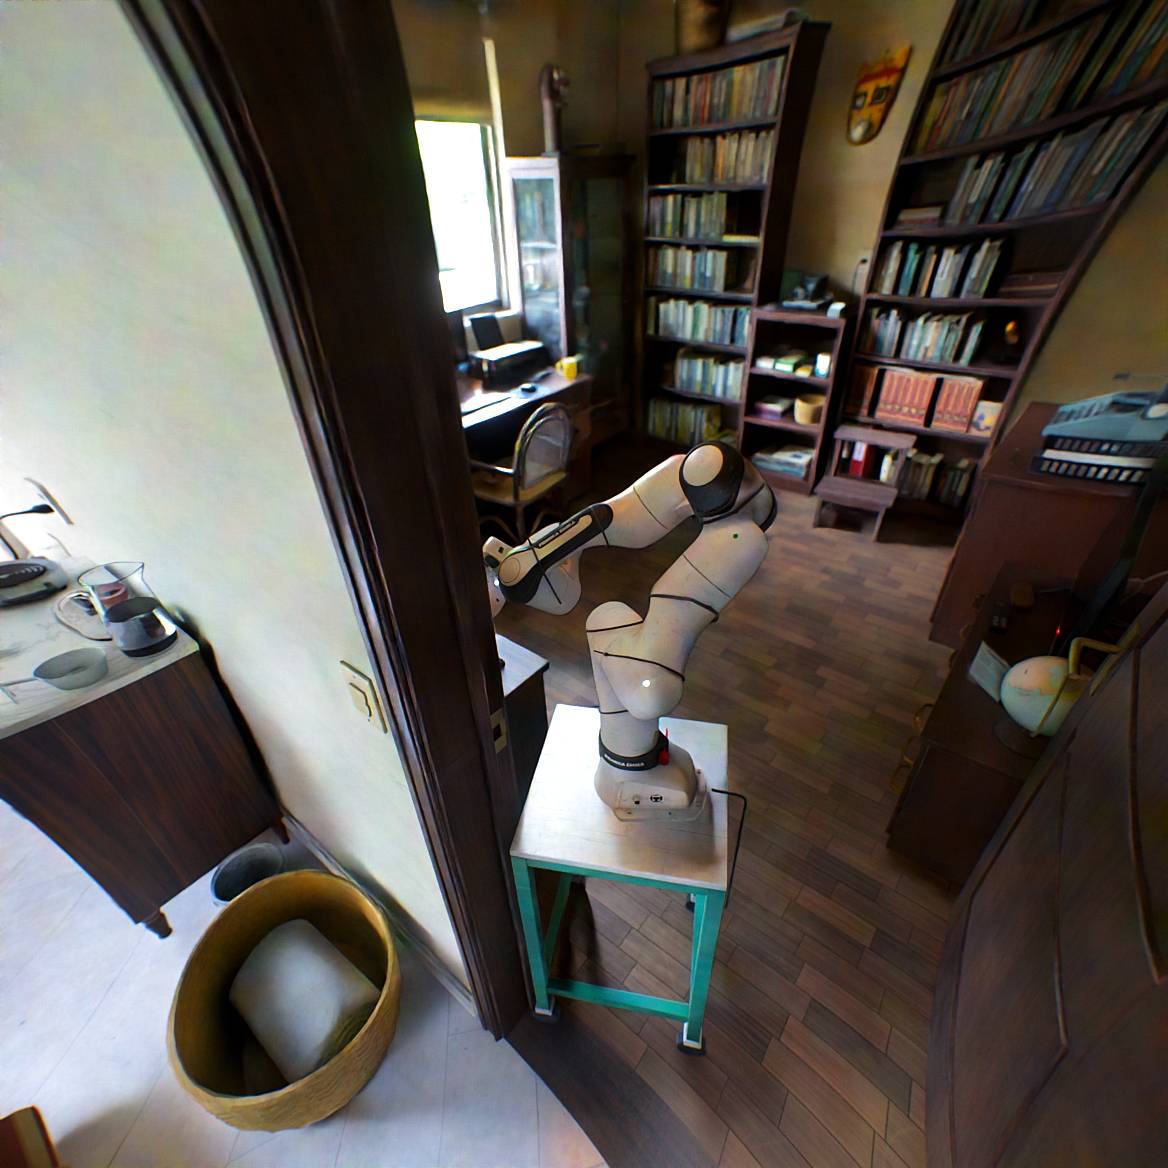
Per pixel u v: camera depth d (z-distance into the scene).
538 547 1.117
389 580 0.756
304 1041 1.411
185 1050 1.403
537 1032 1.562
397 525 0.737
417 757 0.932
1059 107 2.800
